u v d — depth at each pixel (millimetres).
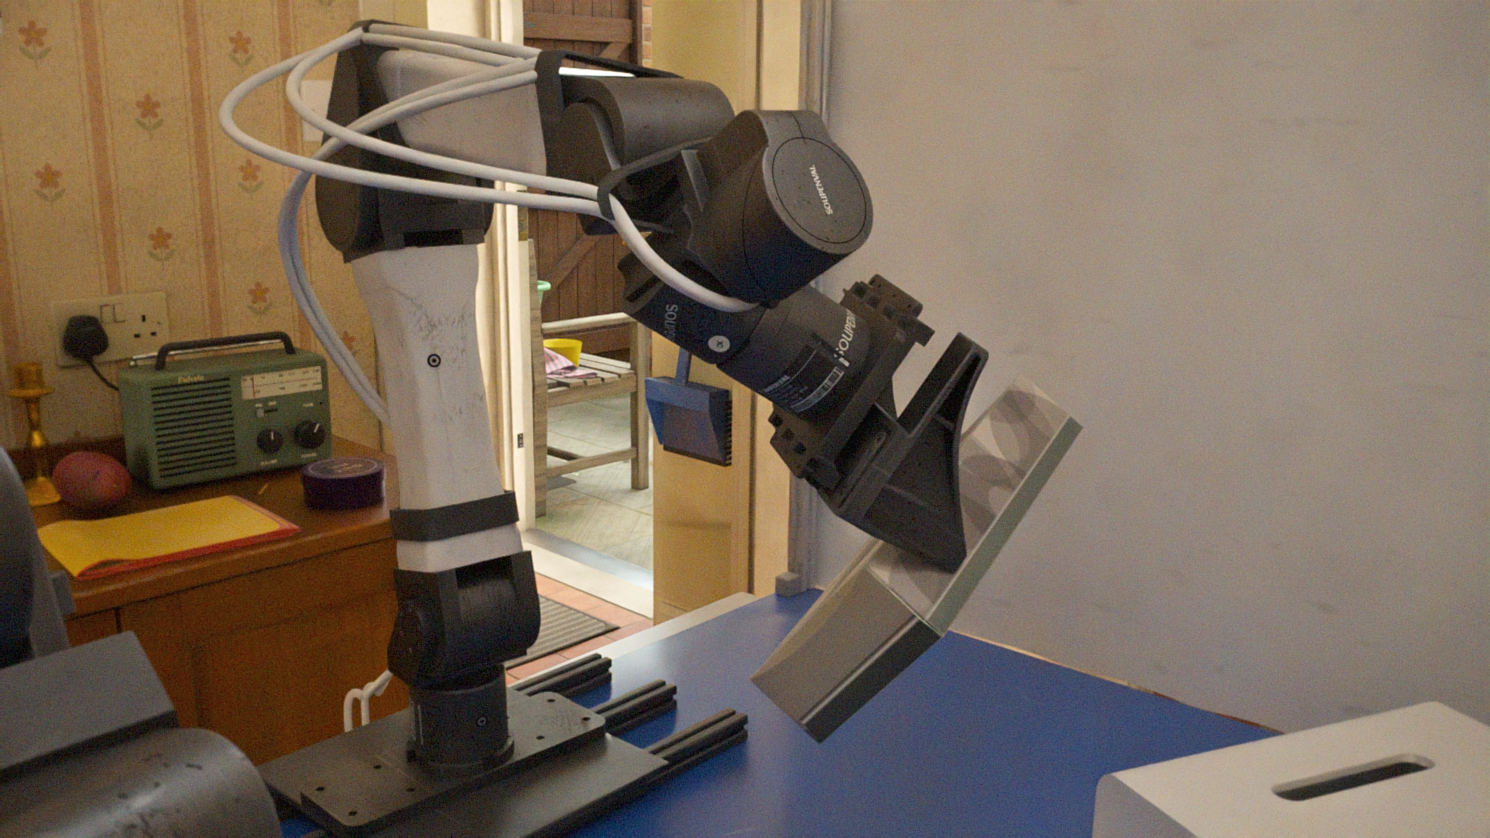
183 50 1721
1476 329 846
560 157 599
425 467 786
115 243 1702
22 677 181
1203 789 733
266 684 1467
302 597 1480
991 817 860
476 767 830
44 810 152
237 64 1777
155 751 167
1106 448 1038
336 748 884
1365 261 885
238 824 164
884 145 1130
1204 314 966
